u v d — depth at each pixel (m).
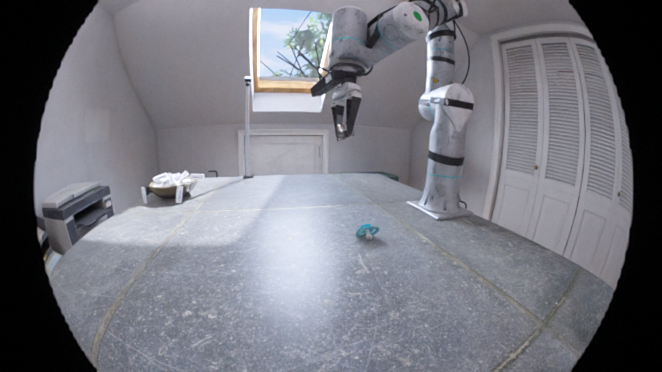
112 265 0.274
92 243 0.315
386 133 2.523
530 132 1.161
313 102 2.072
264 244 0.460
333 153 2.401
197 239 0.451
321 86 0.466
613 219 0.419
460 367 0.163
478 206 1.684
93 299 0.164
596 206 0.614
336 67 0.479
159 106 1.540
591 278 0.192
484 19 1.083
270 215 0.636
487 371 0.143
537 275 0.291
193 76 1.407
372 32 0.468
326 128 2.313
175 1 0.795
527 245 0.415
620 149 0.309
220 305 0.263
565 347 0.097
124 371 0.086
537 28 0.769
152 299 0.235
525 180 1.239
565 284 0.230
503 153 1.428
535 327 0.175
